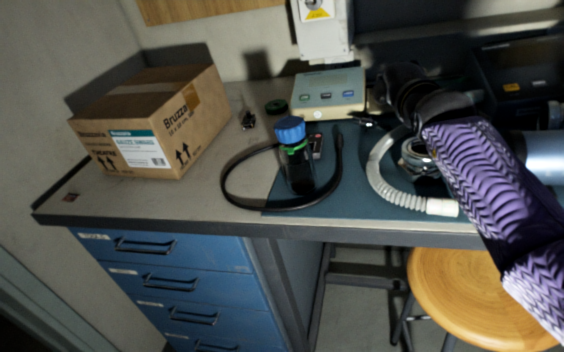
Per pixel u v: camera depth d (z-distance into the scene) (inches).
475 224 11.68
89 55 38.28
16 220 30.79
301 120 21.76
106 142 28.96
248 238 27.58
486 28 31.76
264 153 30.20
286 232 23.02
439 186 22.58
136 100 29.23
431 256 29.90
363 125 28.93
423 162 21.86
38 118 32.70
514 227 10.21
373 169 25.33
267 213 23.77
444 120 14.16
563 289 8.45
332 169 26.30
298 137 21.68
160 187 29.13
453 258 29.36
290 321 36.02
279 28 40.18
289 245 39.17
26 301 31.22
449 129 13.43
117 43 42.24
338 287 57.85
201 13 40.54
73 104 36.34
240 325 36.12
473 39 32.53
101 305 39.99
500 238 10.49
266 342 37.52
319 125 32.08
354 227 21.35
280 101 36.69
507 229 10.34
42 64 33.07
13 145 30.52
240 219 23.93
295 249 41.75
